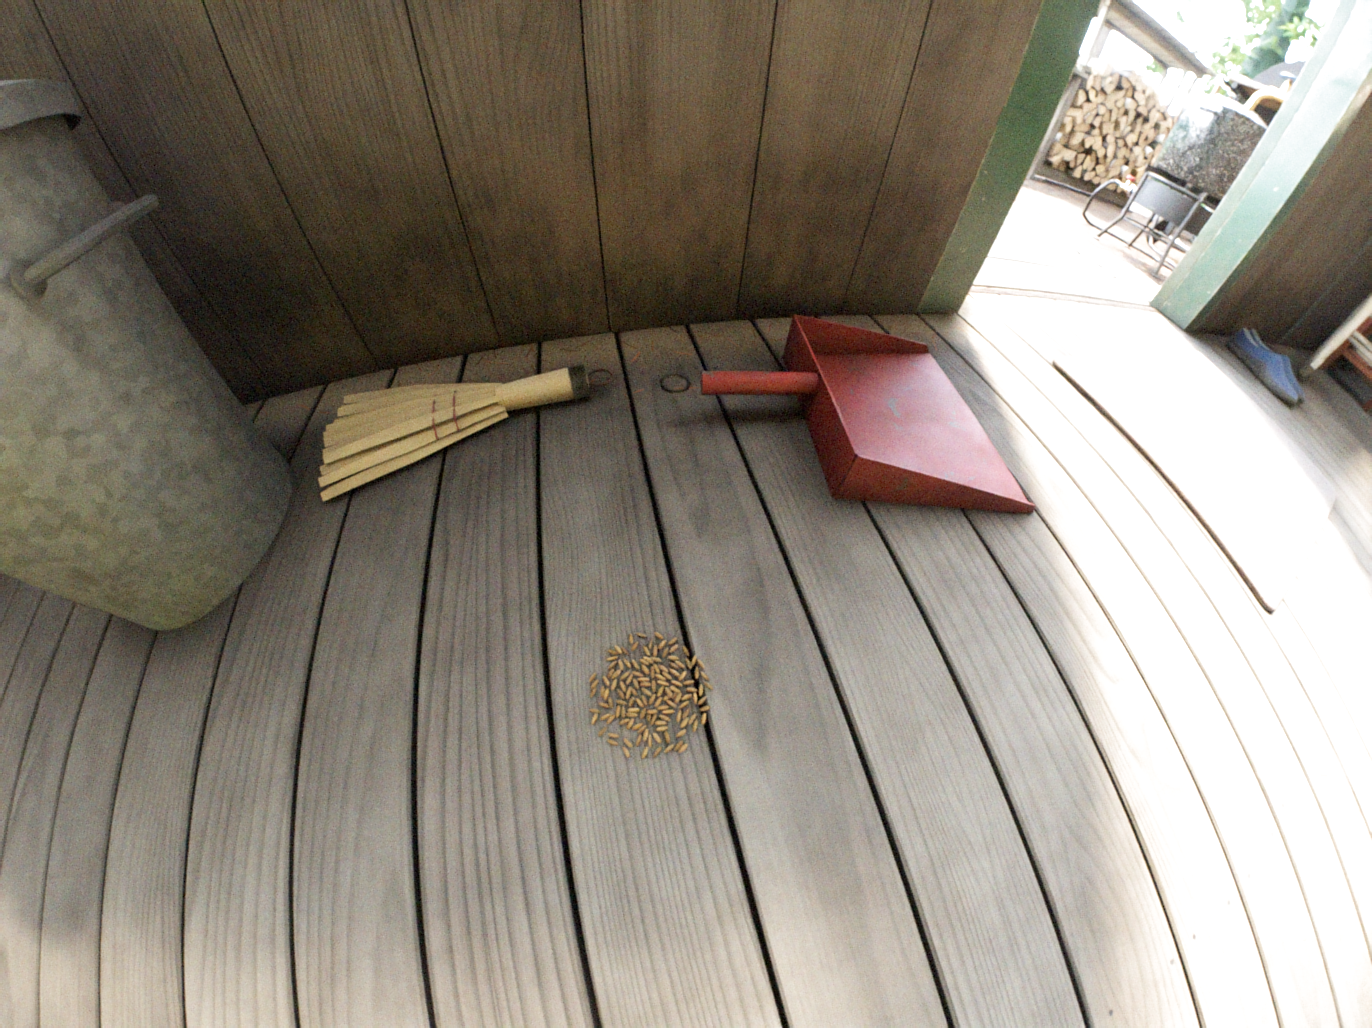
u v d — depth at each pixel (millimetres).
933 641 253
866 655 248
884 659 246
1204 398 485
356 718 206
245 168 212
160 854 128
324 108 206
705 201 357
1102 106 1620
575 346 440
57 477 112
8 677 150
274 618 237
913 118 312
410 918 147
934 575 284
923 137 328
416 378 404
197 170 193
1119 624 256
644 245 382
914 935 151
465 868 167
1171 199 838
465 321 397
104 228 100
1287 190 370
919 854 177
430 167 272
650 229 370
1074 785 190
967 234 432
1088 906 145
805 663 245
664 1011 132
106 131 132
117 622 211
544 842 179
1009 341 514
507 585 269
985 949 141
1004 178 371
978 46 252
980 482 340
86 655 187
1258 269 544
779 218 385
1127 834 166
